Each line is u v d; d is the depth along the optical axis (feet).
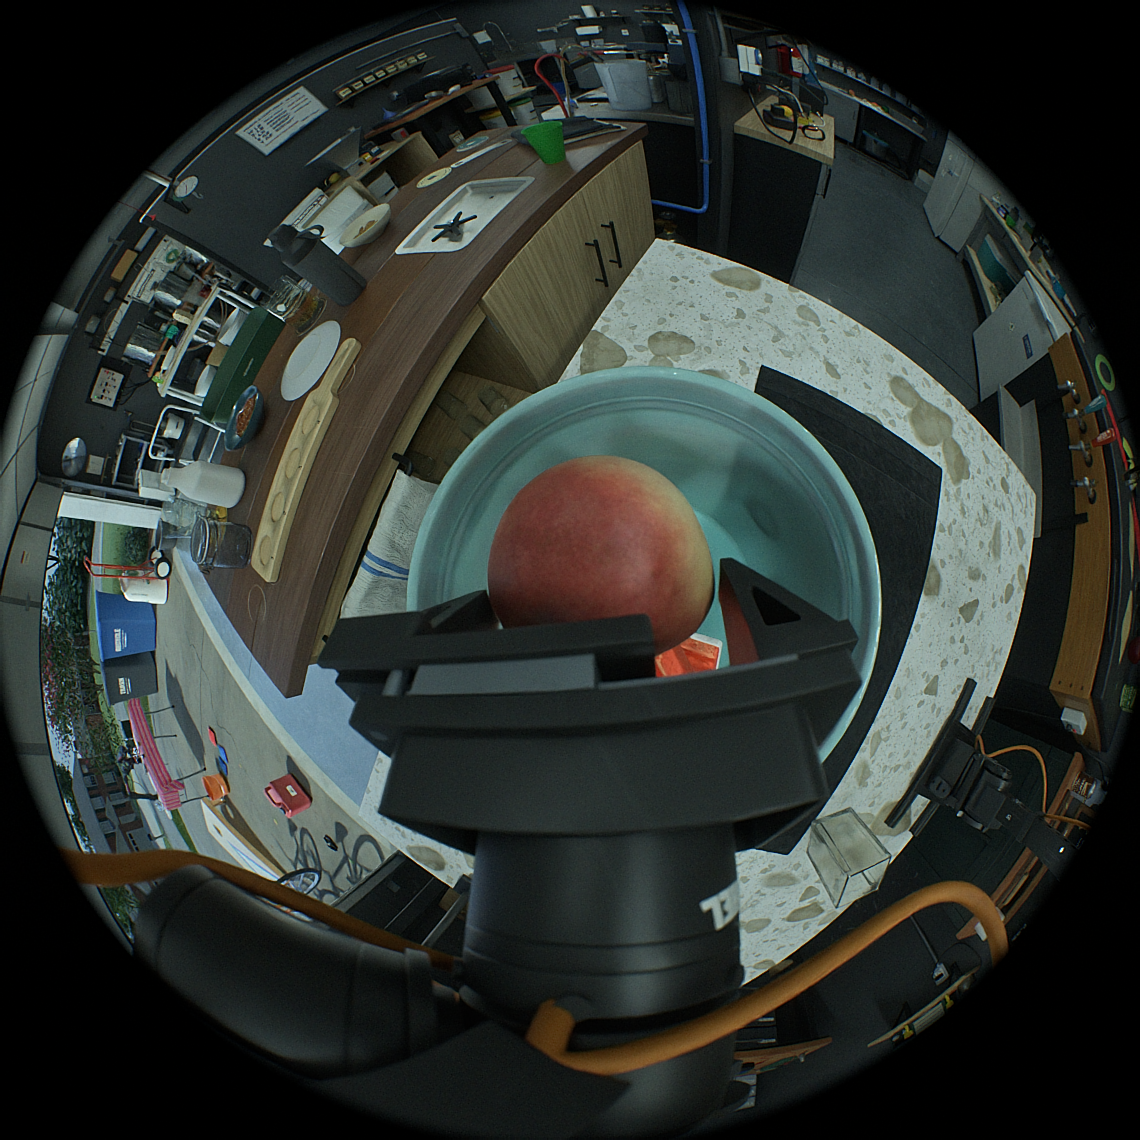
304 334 1.775
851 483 1.372
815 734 0.212
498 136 1.600
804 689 0.175
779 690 0.180
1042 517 1.284
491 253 1.444
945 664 1.191
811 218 1.988
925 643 1.241
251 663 5.919
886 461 1.320
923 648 1.243
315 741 5.362
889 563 1.312
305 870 4.898
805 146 1.046
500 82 3.016
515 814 0.171
